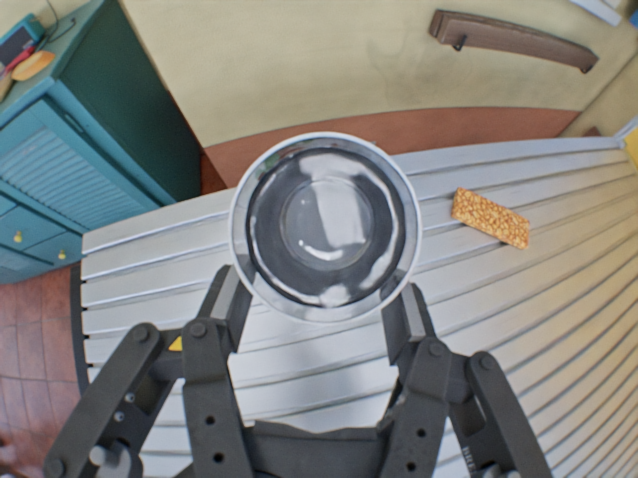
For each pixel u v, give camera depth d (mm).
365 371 255
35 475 577
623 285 275
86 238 299
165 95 789
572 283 280
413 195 80
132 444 52
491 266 290
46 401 769
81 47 325
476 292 280
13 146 314
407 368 81
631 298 267
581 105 791
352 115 740
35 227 591
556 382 238
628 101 560
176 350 71
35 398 762
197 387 54
